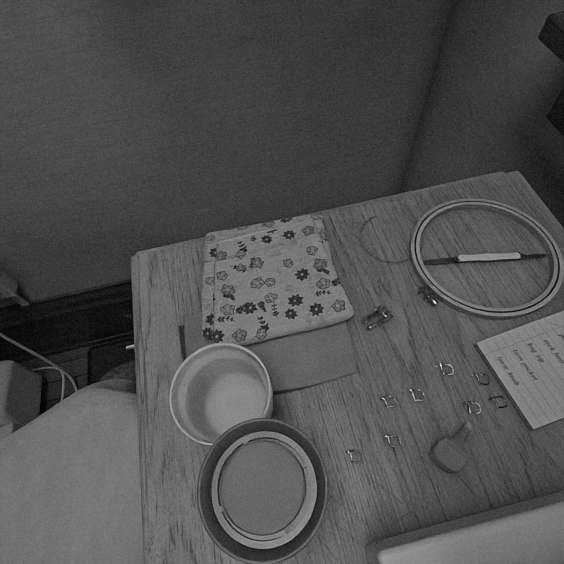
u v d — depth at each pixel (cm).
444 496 34.0
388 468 35.4
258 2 57.3
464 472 34.8
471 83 63.5
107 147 71.6
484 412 37.3
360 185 95.3
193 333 43.4
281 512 22.2
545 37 40.8
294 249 46.4
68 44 56.5
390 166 92.1
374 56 68.2
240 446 25.2
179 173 80.2
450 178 76.1
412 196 51.5
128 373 113.7
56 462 64.6
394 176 95.3
